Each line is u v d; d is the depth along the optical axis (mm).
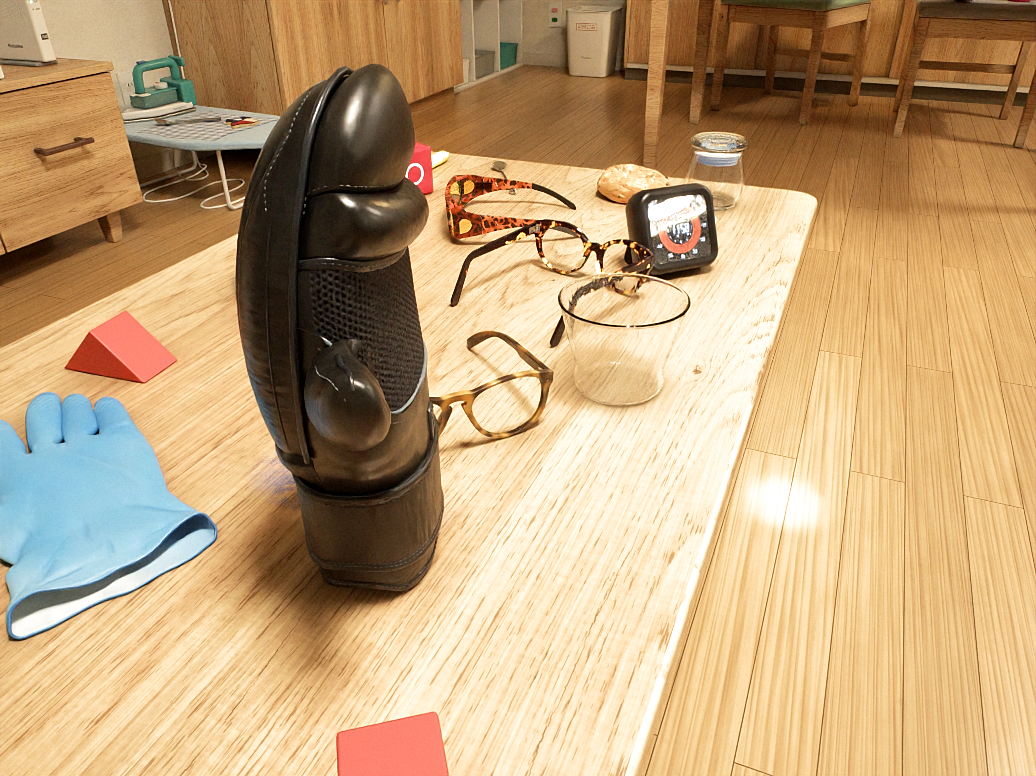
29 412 559
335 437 289
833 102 3396
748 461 1189
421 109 3248
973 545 1030
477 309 723
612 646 391
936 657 876
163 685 373
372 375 305
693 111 3040
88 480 486
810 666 867
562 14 4089
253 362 329
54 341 673
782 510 1092
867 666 866
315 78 2519
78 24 2179
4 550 440
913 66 2734
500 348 658
